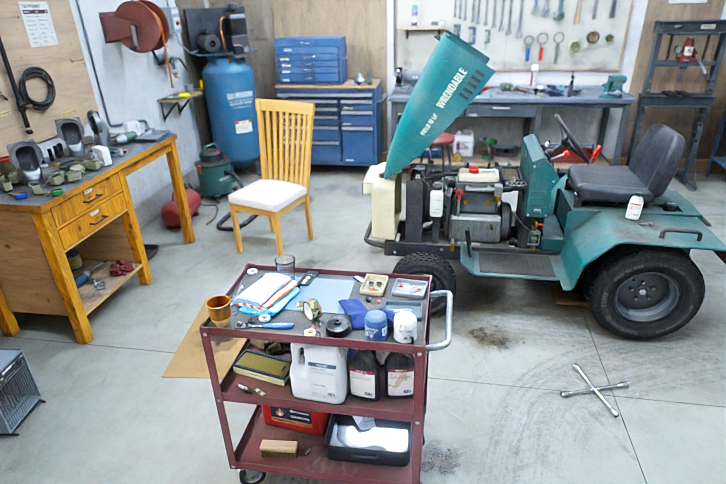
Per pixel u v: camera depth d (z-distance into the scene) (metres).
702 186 4.913
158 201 4.626
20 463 2.221
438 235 3.295
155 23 3.754
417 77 4.774
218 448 2.263
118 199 3.171
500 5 4.837
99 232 3.399
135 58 4.219
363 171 5.600
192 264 3.799
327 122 5.180
